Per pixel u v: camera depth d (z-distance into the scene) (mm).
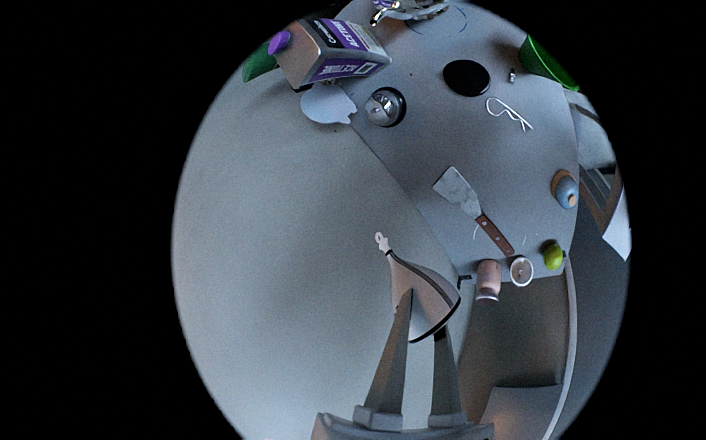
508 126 143
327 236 212
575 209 138
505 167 203
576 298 247
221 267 74
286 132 149
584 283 226
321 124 203
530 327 394
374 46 79
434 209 366
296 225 175
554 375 171
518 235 297
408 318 108
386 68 134
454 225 379
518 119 120
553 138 95
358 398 193
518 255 343
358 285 243
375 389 64
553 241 236
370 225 277
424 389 336
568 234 188
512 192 231
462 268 515
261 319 116
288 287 157
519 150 162
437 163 267
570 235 184
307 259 184
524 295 494
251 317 104
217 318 52
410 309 116
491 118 150
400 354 82
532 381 243
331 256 214
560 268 270
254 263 121
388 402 54
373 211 286
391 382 64
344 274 227
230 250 90
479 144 198
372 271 269
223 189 72
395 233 325
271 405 71
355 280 241
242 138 80
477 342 544
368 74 138
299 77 54
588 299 176
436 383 92
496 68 71
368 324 246
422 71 128
